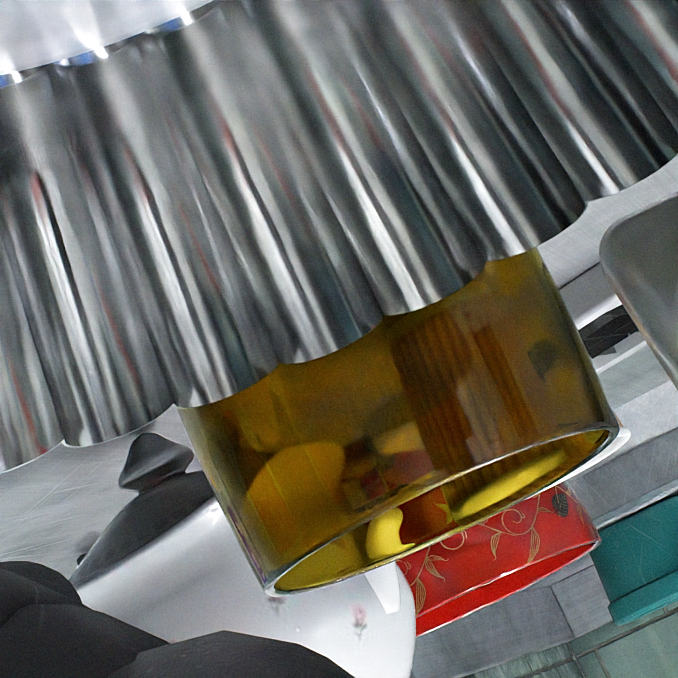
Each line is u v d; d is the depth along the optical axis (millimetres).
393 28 261
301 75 265
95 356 260
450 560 658
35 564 147
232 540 442
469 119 261
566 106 253
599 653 1923
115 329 260
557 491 688
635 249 373
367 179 266
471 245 261
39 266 258
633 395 841
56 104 258
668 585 1436
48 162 259
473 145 262
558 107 253
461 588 655
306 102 265
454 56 259
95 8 246
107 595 457
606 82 251
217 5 263
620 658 1913
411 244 267
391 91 258
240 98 266
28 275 256
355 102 265
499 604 1709
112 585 455
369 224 266
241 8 262
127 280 257
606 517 1422
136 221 264
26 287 254
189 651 77
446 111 261
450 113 261
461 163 261
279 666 76
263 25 264
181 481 469
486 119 260
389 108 261
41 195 259
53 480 499
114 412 261
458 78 260
